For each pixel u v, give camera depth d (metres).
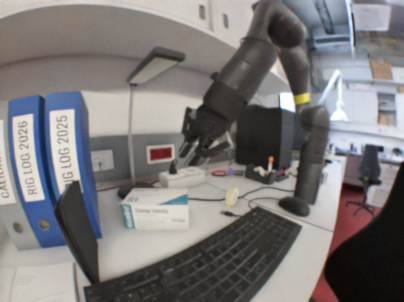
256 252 0.222
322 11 1.070
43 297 0.071
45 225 0.197
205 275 0.180
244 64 0.193
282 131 0.693
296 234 0.262
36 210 0.168
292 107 2.707
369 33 0.851
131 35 0.386
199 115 0.264
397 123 1.085
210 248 0.239
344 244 0.250
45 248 0.174
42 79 0.334
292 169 0.846
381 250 0.121
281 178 0.639
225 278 0.177
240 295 0.144
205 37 0.445
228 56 0.597
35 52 0.243
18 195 0.141
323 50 1.966
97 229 0.257
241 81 0.202
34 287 0.076
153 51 0.192
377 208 1.290
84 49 0.385
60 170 0.202
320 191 0.489
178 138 0.722
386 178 1.211
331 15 1.276
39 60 0.295
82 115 0.246
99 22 0.268
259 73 0.198
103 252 0.224
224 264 0.202
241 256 0.216
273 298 0.139
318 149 0.365
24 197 0.151
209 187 0.598
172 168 0.585
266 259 0.204
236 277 0.175
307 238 0.255
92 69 0.469
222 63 0.681
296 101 0.404
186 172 0.620
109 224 0.320
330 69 2.287
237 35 0.516
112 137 0.533
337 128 2.314
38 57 0.282
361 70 1.642
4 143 0.114
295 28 0.151
